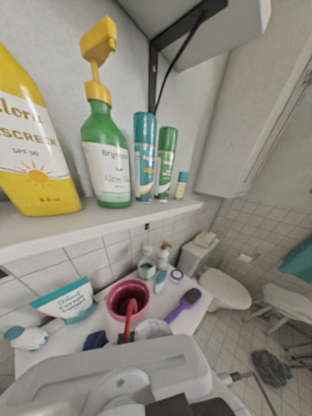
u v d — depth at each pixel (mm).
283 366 903
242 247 1222
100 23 104
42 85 167
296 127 717
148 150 216
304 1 264
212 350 962
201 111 397
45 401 79
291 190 834
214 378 114
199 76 328
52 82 171
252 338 1068
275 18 294
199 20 175
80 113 206
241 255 1175
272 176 869
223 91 406
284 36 295
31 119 113
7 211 162
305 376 890
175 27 192
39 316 355
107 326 371
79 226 148
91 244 356
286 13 283
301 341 1091
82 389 97
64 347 319
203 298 495
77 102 197
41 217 158
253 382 833
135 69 227
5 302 272
